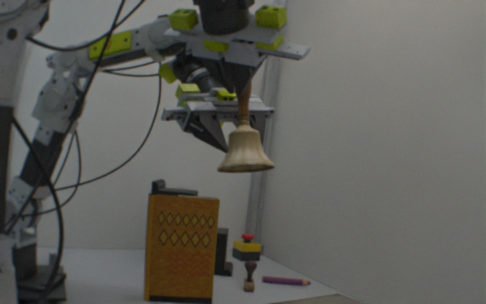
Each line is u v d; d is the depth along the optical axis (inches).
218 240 42.19
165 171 49.77
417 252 34.06
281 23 16.82
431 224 32.97
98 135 44.36
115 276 36.60
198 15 18.53
